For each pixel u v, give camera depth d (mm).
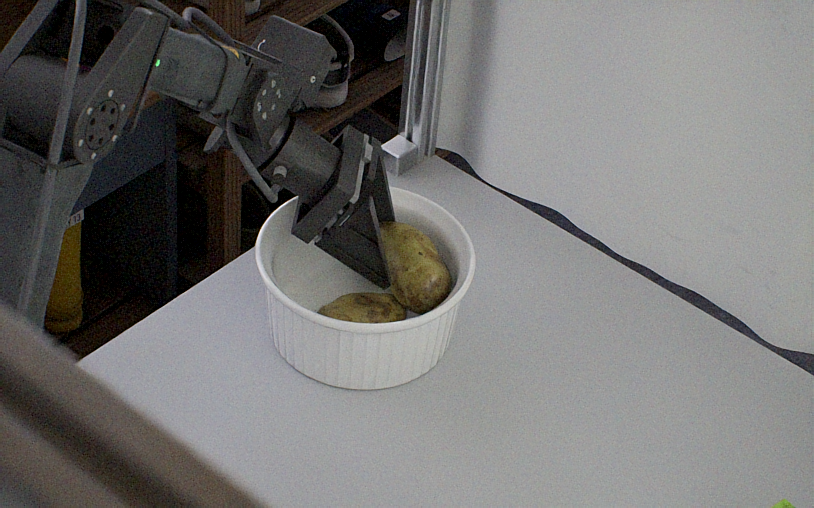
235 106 1530
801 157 1623
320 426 1626
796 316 1719
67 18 1363
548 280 1796
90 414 344
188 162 2613
